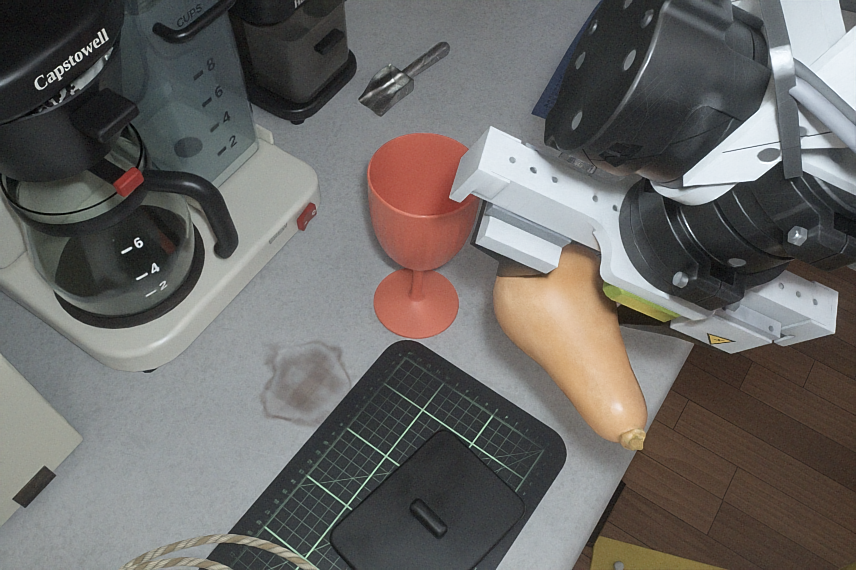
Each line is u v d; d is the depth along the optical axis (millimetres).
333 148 799
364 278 713
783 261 277
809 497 1531
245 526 586
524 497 601
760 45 226
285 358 668
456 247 582
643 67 211
